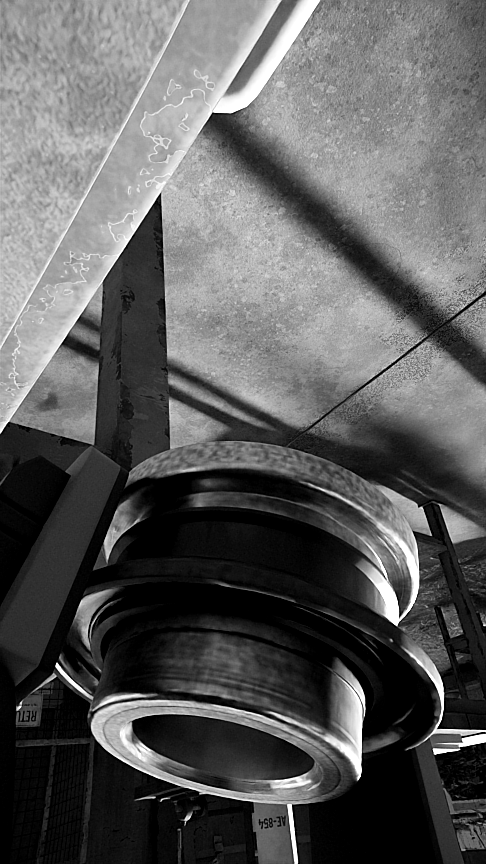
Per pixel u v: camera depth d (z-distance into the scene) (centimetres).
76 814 369.0
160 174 13.6
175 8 10.7
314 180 117.6
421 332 158.0
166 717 8.9
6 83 11.4
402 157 115.8
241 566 6.5
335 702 7.2
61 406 167.1
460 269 141.2
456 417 194.3
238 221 123.3
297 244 129.7
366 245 132.1
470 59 103.0
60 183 13.1
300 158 113.5
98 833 368.4
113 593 7.7
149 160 13.3
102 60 11.2
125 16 10.8
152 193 14.0
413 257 136.5
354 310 148.3
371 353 162.8
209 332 149.0
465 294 148.2
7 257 14.5
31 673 5.6
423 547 227.5
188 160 111.3
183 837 400.8
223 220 122.7
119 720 7.5
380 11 95.6
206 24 11.3
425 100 107.4
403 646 6.8
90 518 7.3
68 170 12.9
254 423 184.5
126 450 46.4
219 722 9.3
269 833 251.5
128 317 55.1
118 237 14.8
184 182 114.8
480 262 140.2
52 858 349.7
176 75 11.9
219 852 400.2
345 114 107.6
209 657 6.9
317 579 7.5
